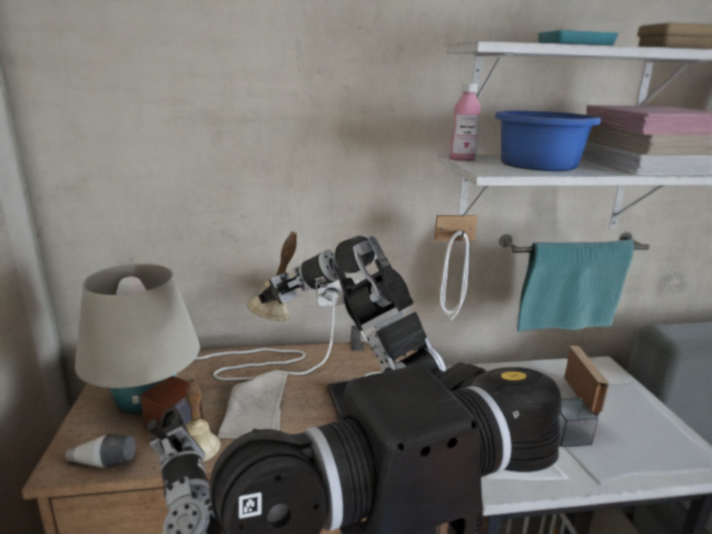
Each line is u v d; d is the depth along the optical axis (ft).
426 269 4.909
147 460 3.158
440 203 4.685
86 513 3.117
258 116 4.172
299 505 1.502
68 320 4.560
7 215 3.807
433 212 4.706
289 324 4.904
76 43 3.796
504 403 1.844
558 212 4.899
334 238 4.654
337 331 5.010
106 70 3.889
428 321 5.125
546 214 4.887
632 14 4.326
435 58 4.215
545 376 1.968
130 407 3.521
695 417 4.735
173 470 2.217
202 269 4.574
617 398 4.405
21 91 3.856
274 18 3.930
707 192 5.064
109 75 3.904
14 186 3.917
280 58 4.039
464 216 4.268
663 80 4.577
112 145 4.087
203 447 3.177
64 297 4.479
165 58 3.919
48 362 4.403
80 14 3.734
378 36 4.088
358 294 2.674
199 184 4.299
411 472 1.568
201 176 4.278
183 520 2.034
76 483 2.973
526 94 4.437
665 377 4.545
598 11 4.275
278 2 3.895
